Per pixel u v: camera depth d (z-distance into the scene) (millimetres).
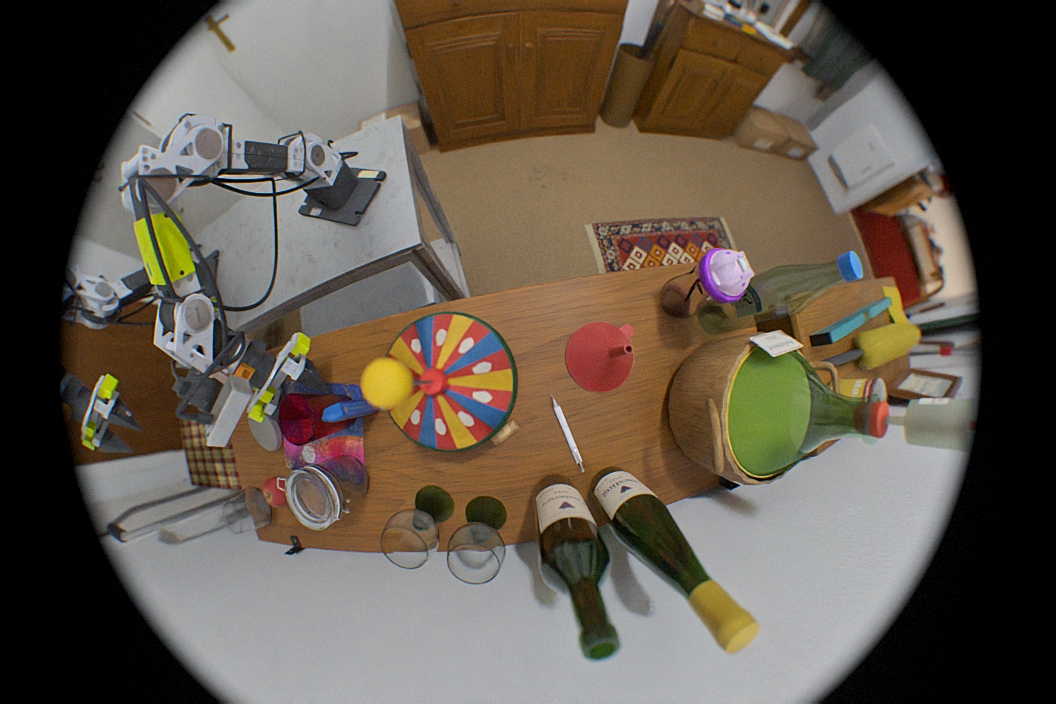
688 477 419
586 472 422
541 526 282
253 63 508
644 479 420
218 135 146
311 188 376
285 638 174
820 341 337
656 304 450
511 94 966
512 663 182
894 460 201
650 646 168
